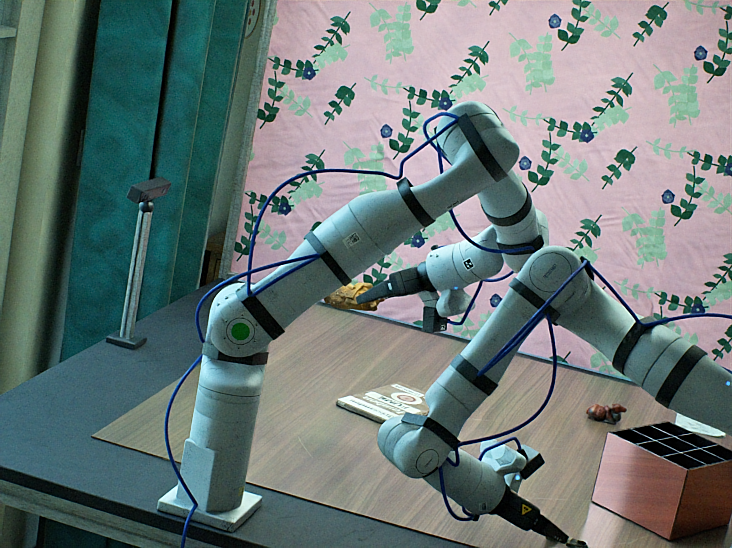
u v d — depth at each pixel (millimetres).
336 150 3564
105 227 3548
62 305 3788
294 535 2396
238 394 2343
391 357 3325
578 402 3260
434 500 2620
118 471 2503
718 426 2251
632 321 2305
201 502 2379
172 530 2376
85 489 2413
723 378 2231
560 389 3323
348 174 3567
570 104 3406
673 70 3334
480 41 3432
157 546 2400
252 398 2360
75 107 3593
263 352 2382
